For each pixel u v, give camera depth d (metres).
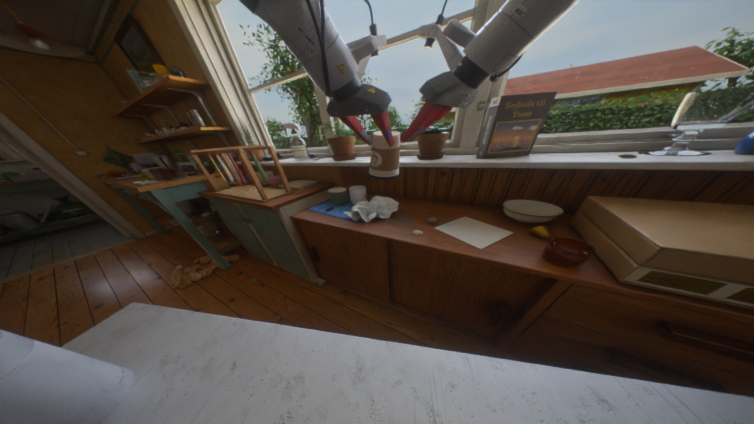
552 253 0.419
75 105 1.541
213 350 0.279
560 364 0.508
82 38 1.402
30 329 1.038
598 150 0.537
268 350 0.273
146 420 0.211
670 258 0.276
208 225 1.354
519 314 0.499
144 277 1.399
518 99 0.479
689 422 0.180
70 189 1.691
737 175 0.412
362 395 0.217
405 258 0.604
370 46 0.268
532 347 0.522
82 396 0.201
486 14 0.491
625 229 0.340
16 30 0.928
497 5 0.474
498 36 0.232
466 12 0.527
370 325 0.907
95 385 0.213
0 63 1.277
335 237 0.702
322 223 0.668
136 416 0.215
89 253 1.819
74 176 1.608
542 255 0.415
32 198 2.317
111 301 1.192
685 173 0.446
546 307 0.420
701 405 0.190
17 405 0.166
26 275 1.543
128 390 0.240
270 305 1.066
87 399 0.204
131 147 1.839
